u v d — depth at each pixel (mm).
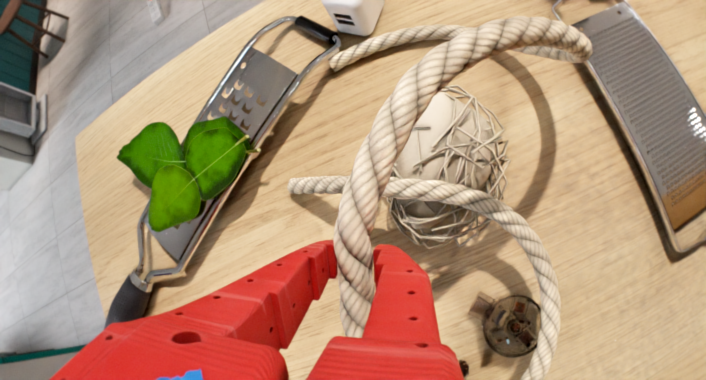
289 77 246
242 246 267
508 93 233
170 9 1542
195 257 277
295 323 92
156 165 268
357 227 101
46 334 1543
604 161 211
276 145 270
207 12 1468
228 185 246
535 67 230
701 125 182
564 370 202
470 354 219
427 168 200
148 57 1531
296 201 261
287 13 284
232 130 250
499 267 221
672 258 191
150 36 1551
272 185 267
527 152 225
